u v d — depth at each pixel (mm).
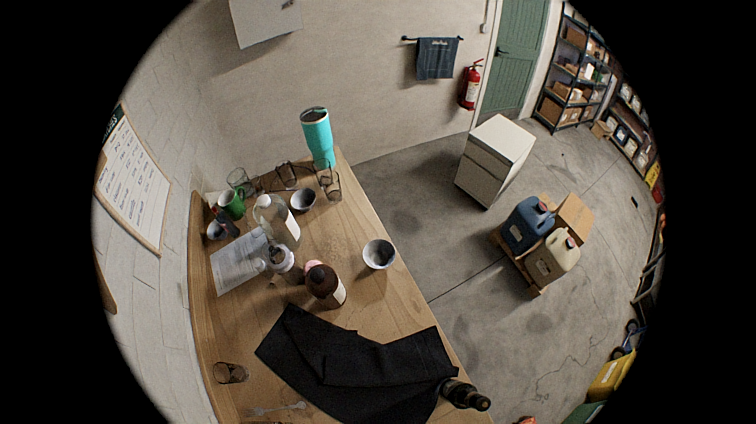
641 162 2032
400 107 1801
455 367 479
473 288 1464
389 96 1669
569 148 2338
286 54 1076
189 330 434
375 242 638
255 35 792
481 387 1099
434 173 2030
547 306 1335
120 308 207
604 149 2448
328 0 886
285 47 1035
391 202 1865
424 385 466
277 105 1327
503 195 1887
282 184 825
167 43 459
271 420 404
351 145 1912
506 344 1234
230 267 644
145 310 293
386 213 1810
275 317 566
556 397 941
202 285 578
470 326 1326
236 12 624
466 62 1631
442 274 1530
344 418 422
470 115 2217
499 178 1496
